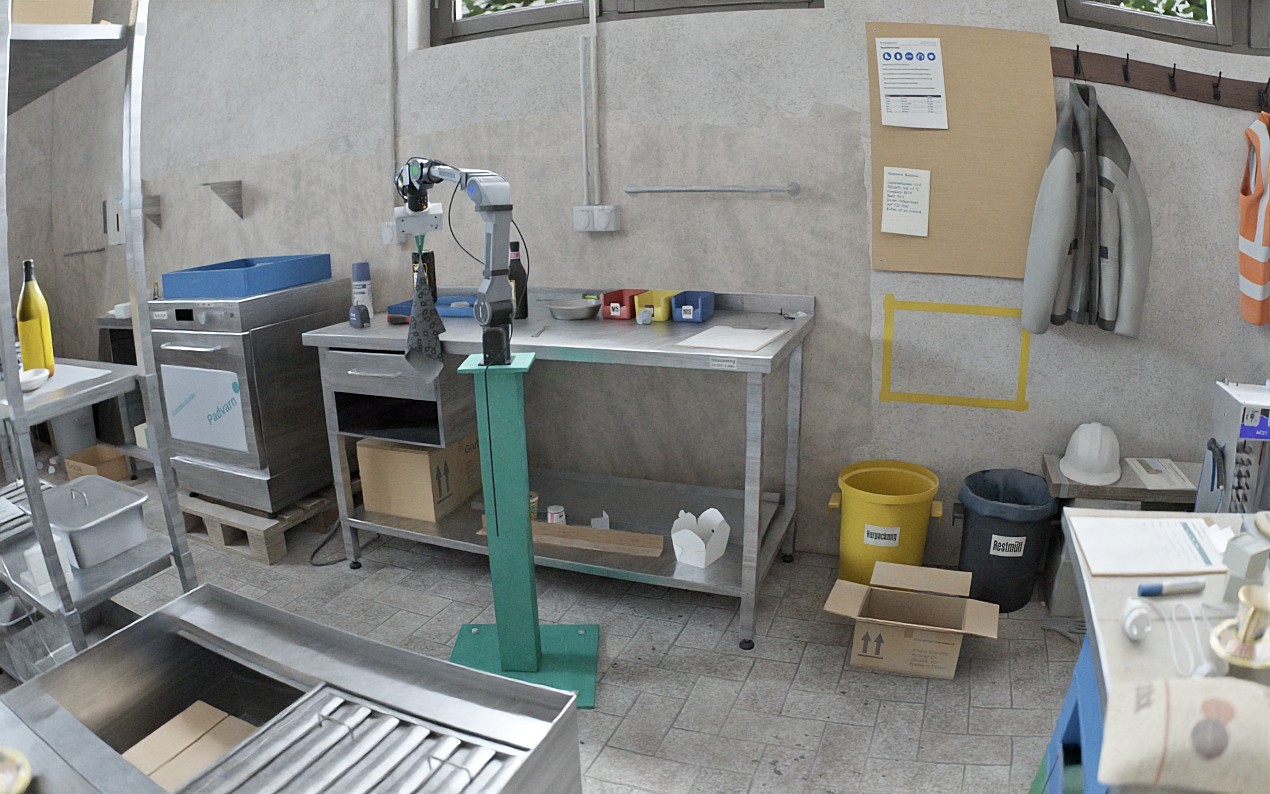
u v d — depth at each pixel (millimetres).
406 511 2632
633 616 2367
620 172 2677
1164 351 2082
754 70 2419
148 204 3580
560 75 2674
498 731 1145
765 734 1771
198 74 3365
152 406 1437
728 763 1674
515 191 2846
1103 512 1158
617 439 2923
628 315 2480
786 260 2532
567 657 2130
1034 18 2007
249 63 3215
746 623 2133
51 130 4049
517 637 2033
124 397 3497
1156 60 1849
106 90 3719
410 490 2603
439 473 2609
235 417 2636
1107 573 947
